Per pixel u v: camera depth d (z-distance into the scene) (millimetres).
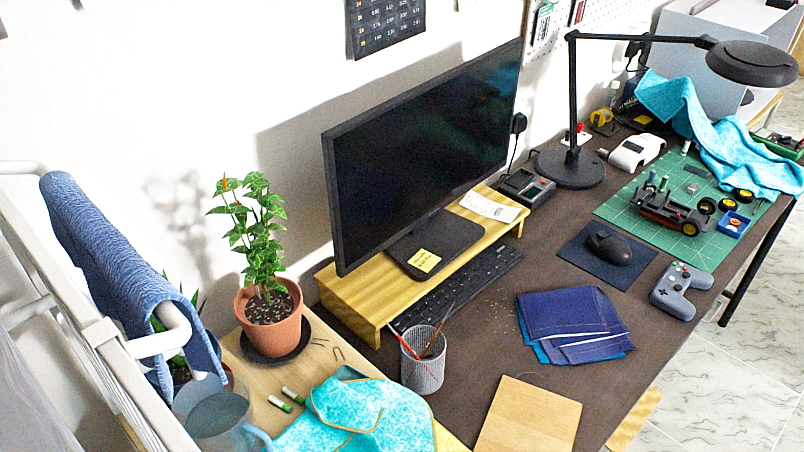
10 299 746
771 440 1739
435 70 1164
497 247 1303
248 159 924
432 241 1194
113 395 745
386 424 866
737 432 1760
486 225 1252
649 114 1771
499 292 1215
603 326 1121
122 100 732
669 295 1173
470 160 1165
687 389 1878
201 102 815
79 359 868
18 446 247
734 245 1322
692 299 1199
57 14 633
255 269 868
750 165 1527
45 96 664
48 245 750
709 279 1207
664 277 1212
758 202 1445
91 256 500
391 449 835
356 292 1101
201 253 945
